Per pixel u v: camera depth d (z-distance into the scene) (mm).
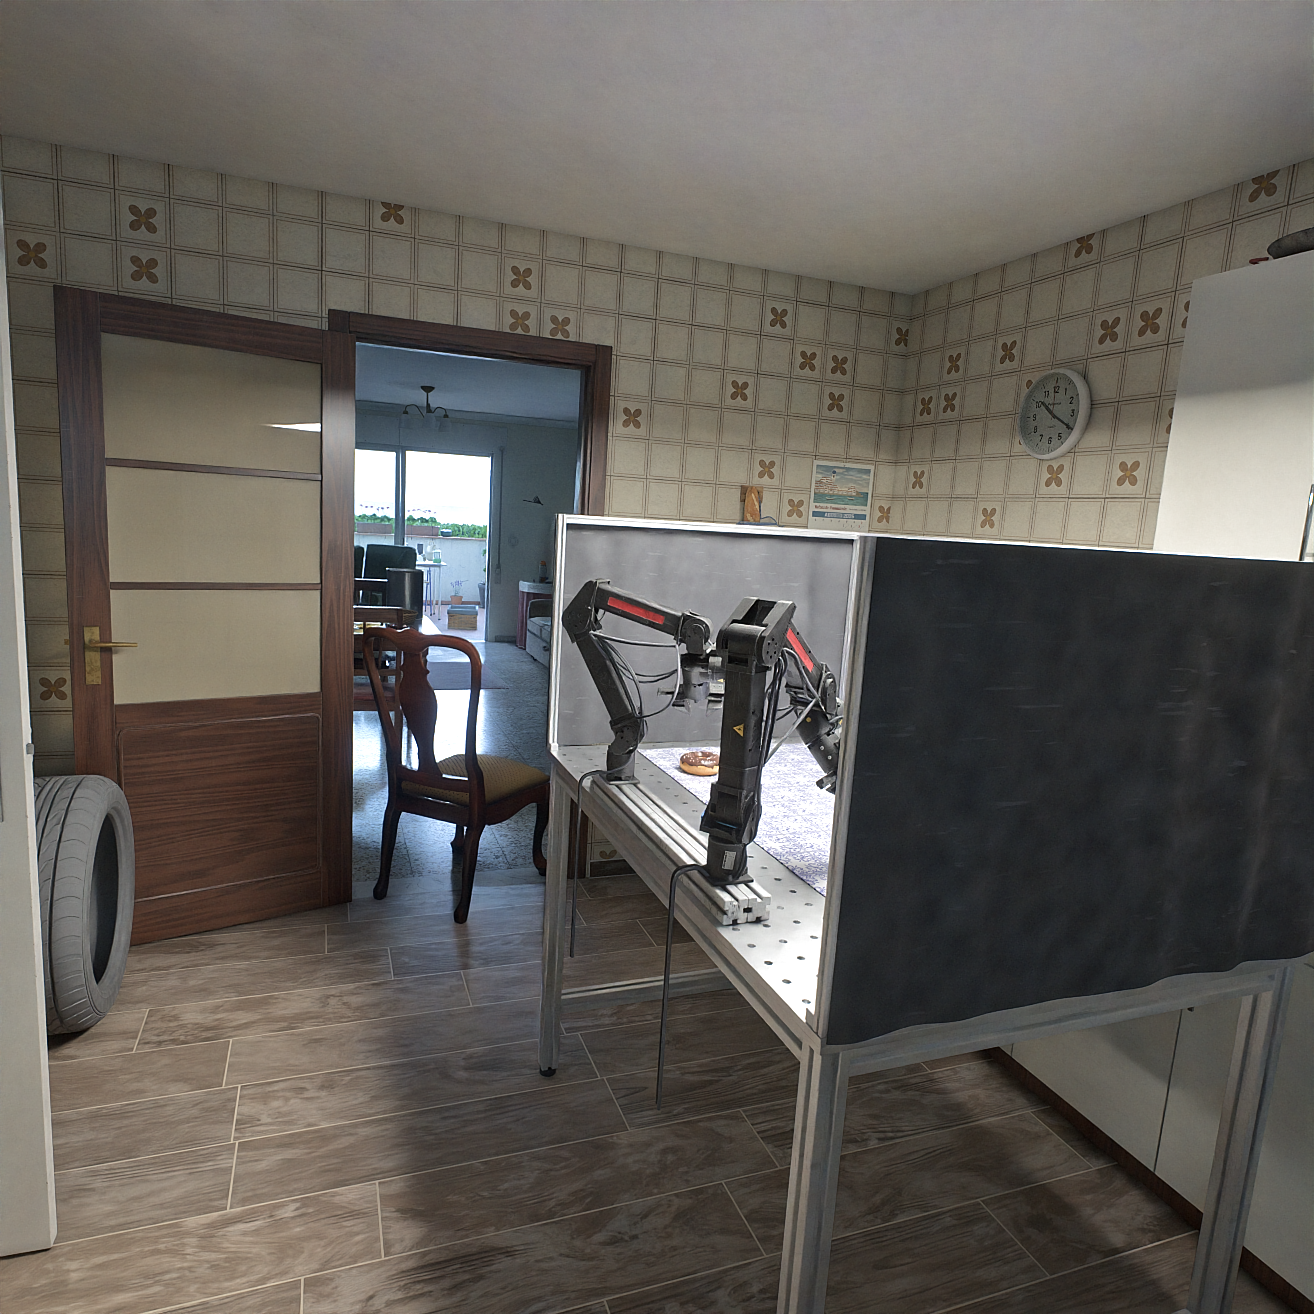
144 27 1949
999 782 1065
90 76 2200
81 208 2704
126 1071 2287
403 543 9504
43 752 2917
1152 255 2662
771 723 1396
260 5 1832
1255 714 1213
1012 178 2474
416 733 3199
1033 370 3108
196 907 2992
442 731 5908
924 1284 1788
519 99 2181
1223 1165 1449
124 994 2632
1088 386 2884
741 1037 2607
